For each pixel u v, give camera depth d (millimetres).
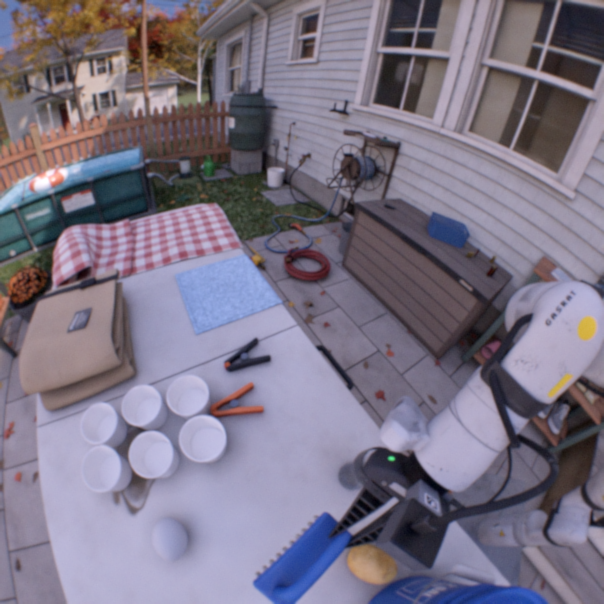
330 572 292
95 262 738
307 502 386
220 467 412
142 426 400
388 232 1621
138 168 2133
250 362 572
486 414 159
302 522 358
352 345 1590
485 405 162
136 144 2961
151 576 233
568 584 386
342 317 1753
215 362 578
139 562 245
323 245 2392
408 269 1580
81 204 1974
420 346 1657
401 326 1766
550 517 280
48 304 473
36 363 353
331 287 1965
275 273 2001
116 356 438
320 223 2725
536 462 1035
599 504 177
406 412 215
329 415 523
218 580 258
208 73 22570
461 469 158
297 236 2451
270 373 580
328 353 666
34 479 646
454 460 163
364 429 506
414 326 1682
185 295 713
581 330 113
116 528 276
